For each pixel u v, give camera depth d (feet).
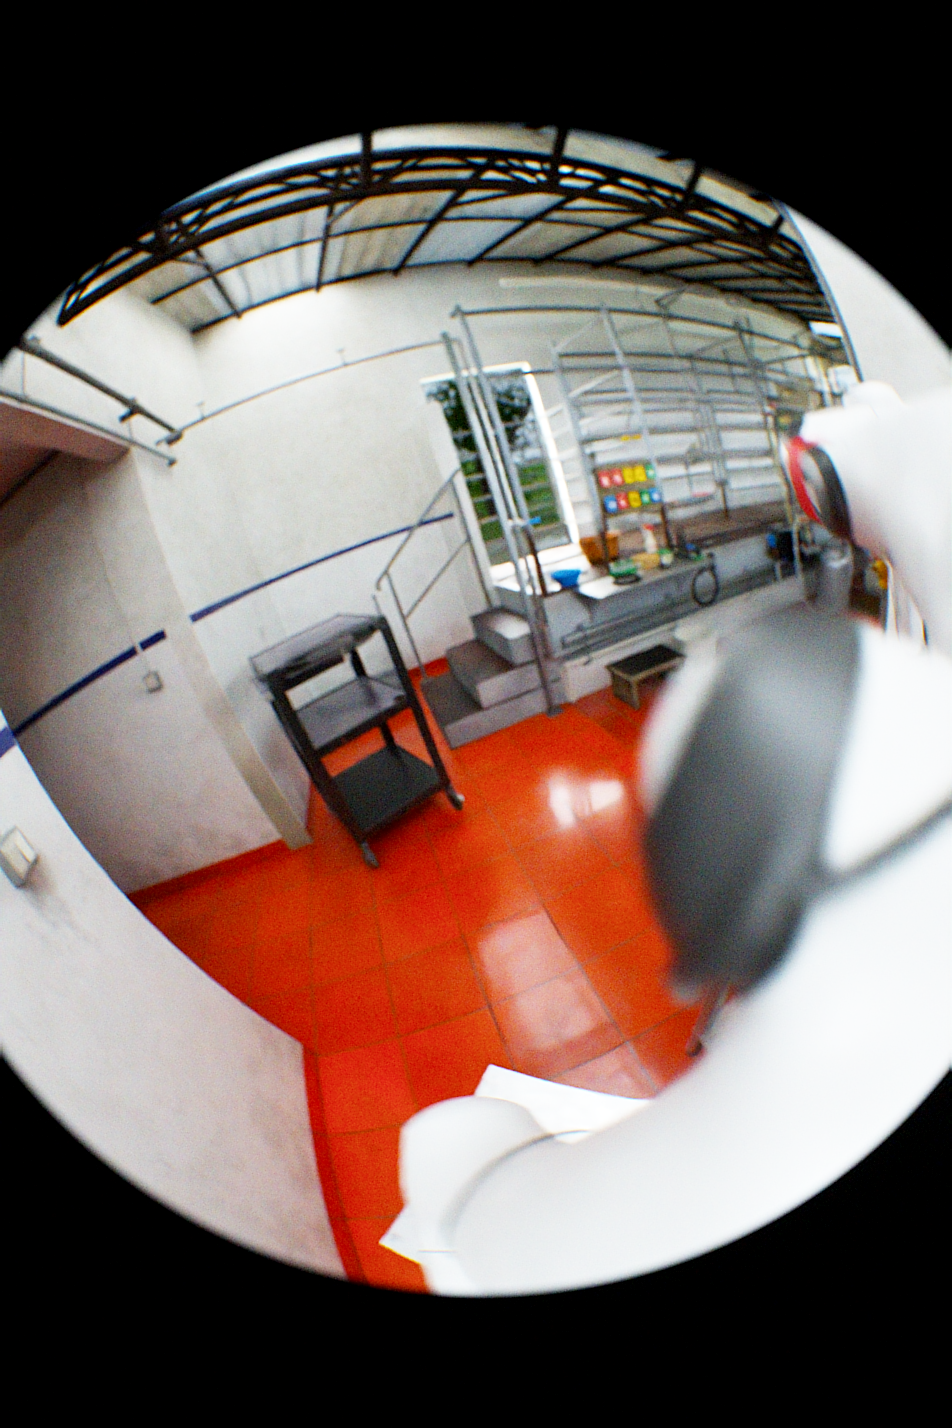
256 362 8.461
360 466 10.774
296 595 11.638
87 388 2.626
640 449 12.831
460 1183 0.380
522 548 7.662
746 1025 0.212
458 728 8.859
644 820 0.332
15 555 3.764
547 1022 3.568
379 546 11.848
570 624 8.730
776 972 0.193
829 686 0.221
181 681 5.681
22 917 1.210
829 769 0.202
